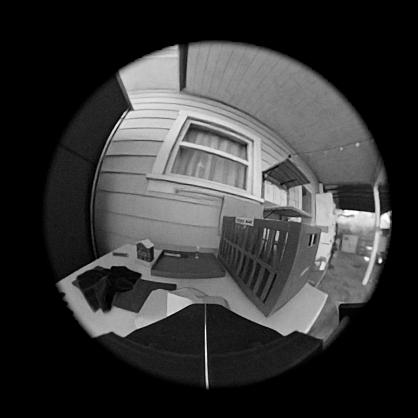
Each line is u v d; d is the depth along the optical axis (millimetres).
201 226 636
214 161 813
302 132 677
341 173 811
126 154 427
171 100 480
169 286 212
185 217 603
